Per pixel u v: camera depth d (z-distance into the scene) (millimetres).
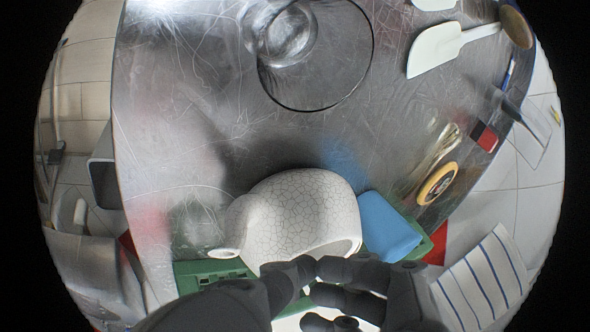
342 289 114
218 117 162
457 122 326
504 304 256
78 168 788
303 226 172
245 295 61
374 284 91
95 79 692
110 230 691
